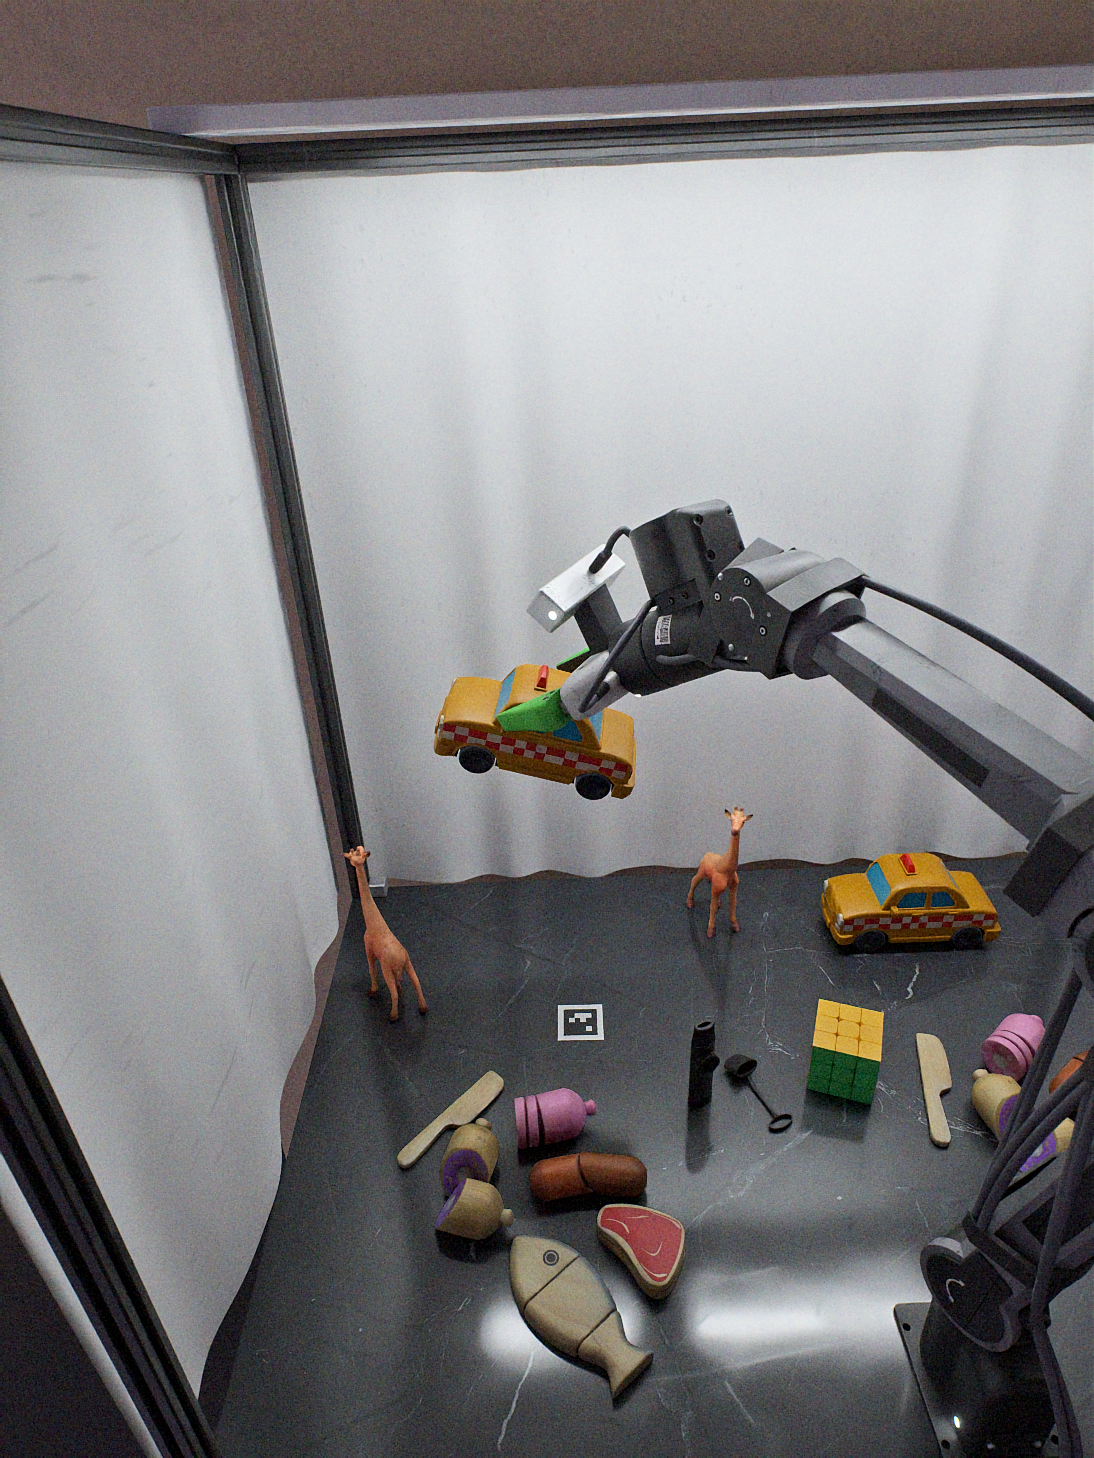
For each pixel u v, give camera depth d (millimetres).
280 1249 716
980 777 450
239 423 796
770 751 1028
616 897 1057
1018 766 435
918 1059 846
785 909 1028
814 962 956
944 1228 709
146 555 595
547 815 1066
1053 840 401
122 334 566
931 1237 703
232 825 730
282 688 861
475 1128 757
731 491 872
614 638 660
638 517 887
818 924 1005
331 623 938
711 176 742
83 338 524
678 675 635
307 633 904
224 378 762
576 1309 654
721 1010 906
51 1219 416
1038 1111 445
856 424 845
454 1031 896
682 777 1033
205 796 684
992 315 798
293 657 933
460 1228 700
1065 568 920
